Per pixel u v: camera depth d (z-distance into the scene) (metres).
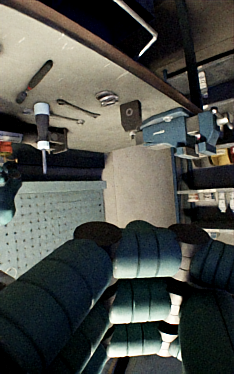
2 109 0.580
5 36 0.304
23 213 0.934
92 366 0.116
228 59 1.614
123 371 0.218
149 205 1.781
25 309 0.066
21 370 0.055
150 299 0.126
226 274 0.103
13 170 0.588
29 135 0.699
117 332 0.137
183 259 0.117
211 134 0.647
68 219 1.115
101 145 1.141
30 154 0.987
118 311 0.122
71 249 0.100
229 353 0.082
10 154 0.721
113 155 1.475
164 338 0.138
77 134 0.900
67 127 0.797
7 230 0.875
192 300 0.119
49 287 0.077
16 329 0.060
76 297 0.080
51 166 1.094
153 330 0.139
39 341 0.062
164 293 0.128
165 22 1.356
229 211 2.061
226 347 0.085
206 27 1.401
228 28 1.398
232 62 1.657
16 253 0.895
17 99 0.503
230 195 1.689
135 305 0.123
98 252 0.103
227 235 2.077
